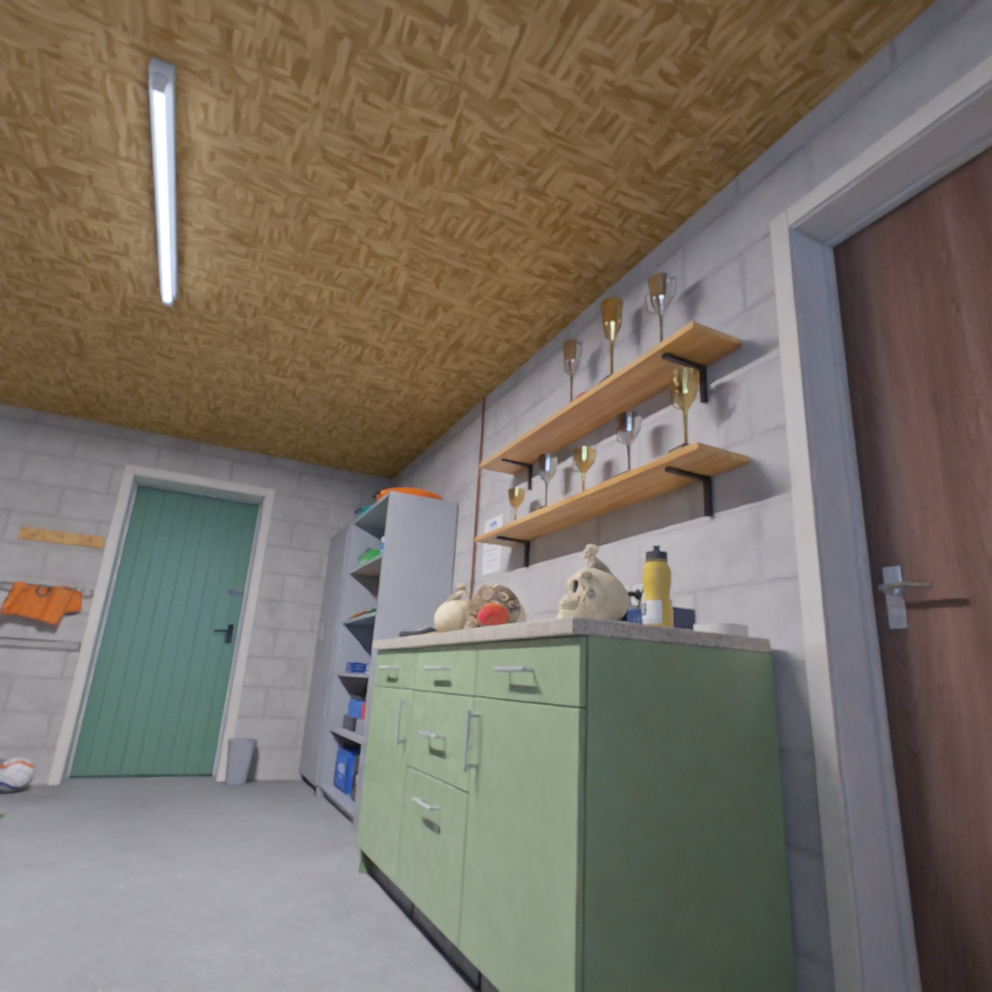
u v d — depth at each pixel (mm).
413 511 3671
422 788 1977
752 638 1556
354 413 4072
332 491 5127
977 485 1388
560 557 2632
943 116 1442
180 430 4540
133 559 4600
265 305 2923
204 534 4854
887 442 1592
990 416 1389
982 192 1492
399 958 1744
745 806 1424
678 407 2111
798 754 1490
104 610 4348
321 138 1995
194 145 2051
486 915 1483
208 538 4860
